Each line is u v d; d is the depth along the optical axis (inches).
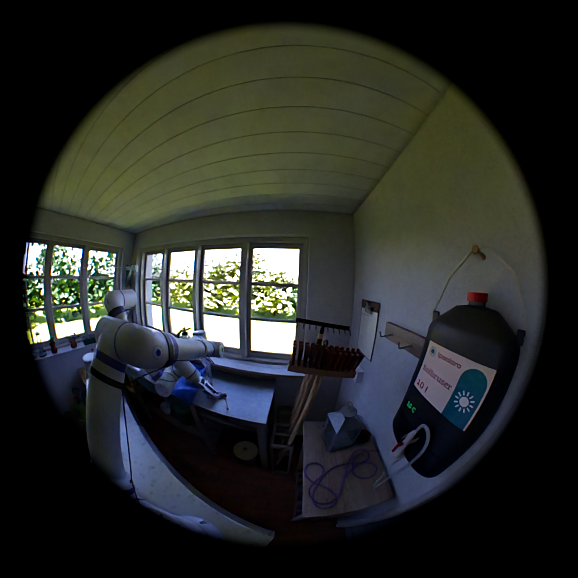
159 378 20.54
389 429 12.83
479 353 3.35
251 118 11.59
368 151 15.73
